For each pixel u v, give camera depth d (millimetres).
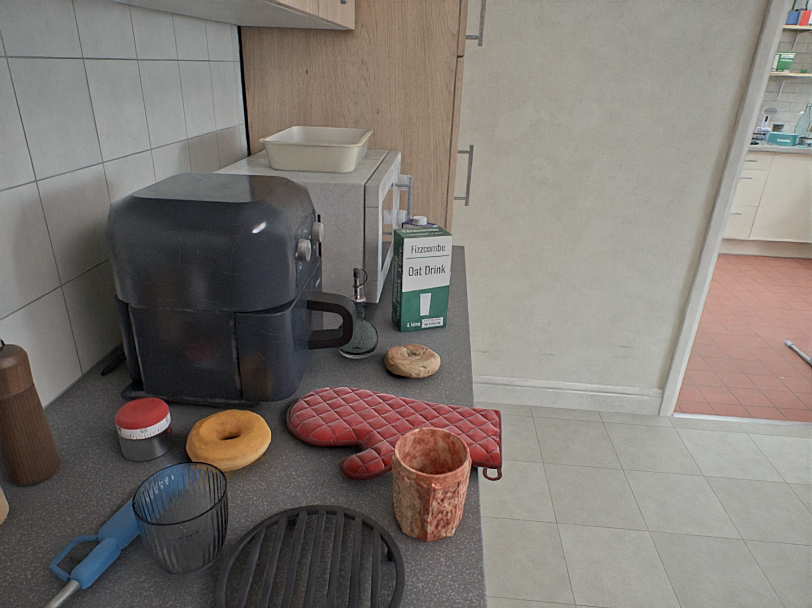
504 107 1953
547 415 2367
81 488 637
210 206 685
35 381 754
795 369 2827
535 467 2056
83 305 845
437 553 571
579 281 2195
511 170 2040
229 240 674
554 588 1580
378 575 523
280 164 1106
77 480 648
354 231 1064
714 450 2190
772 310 3533
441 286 1023
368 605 513
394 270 1032
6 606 499
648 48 1842
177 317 720
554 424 2309
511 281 2218
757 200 4359
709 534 1788
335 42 1364
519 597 1549
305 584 531
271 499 632
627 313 2235
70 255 808
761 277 4110
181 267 688
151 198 695
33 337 745
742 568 1670
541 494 1926
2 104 669
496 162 2032
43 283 757
